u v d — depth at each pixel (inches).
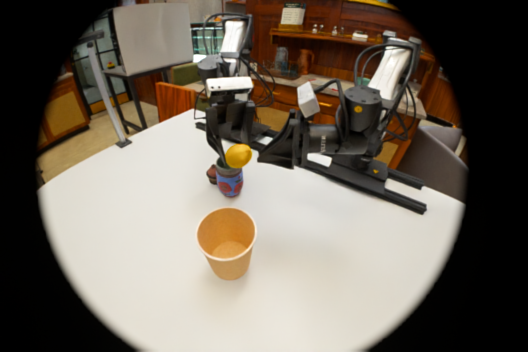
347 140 12.25
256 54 74.45
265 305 14.43
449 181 40.31
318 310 14.05
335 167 26.43
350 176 24.95
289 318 13.65
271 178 26.53
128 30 60.11
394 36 14.40
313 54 56.98
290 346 12.09
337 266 16.95
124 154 30.60
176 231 19.67
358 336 12.22
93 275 15.25
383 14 44.42
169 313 13.63
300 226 20.47
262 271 16.66
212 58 16.02
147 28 65.47
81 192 23.45
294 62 66.22
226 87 14.05
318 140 13.08
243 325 13.26
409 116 42.12
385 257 17.41
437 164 44.01
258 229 20.11
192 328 12.91
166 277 15.90
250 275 16.37
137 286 15.05
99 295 13.91
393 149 48.29
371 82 14.44
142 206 22.13
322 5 52.60
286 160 15.03
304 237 19.42
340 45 56.18
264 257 17.71
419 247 17.96
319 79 58.26
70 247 17.08
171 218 20.95
